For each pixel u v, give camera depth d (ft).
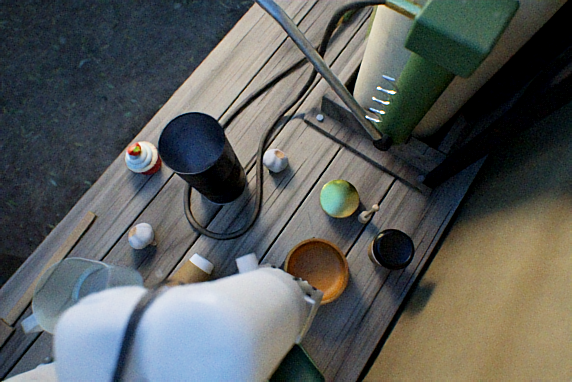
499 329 1.016
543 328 0.862
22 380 1.295
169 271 1.968
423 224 1.972
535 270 1.035
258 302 0.641
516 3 0.984
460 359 1.104
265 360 0.569
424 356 1.336
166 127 1.520
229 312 0.556
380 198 2.032
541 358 0.809
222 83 2.332
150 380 0.566
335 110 2.042
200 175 1.481
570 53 1.973
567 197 1.118
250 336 0.548
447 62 1.055
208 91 2.318
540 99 1.026
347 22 2.432
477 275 1.346
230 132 2.216
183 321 0.560
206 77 2.353
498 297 1.123
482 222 1.627
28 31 5.671
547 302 0.906
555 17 1.182
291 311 0.776
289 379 1.725
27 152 4.985
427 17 0.984
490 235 1.461
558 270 0.943
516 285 1.075
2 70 5.454
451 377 1.088
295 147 2.160
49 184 4.813
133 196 2.116
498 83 1.522
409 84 1.275
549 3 0.996
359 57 2.051
